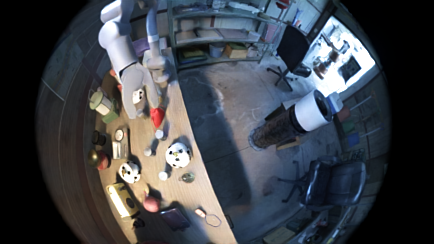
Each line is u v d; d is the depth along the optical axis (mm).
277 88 1732
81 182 202
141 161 429
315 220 603
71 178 148
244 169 1247
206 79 1587
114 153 388
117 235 207
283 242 584
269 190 1184
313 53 1906
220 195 1120
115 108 450
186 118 519
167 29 1135
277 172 1271
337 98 929
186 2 789
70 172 155
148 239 285
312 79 2144
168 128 494
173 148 410
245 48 1555
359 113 946
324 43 1891
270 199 1143
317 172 760
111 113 414
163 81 569
